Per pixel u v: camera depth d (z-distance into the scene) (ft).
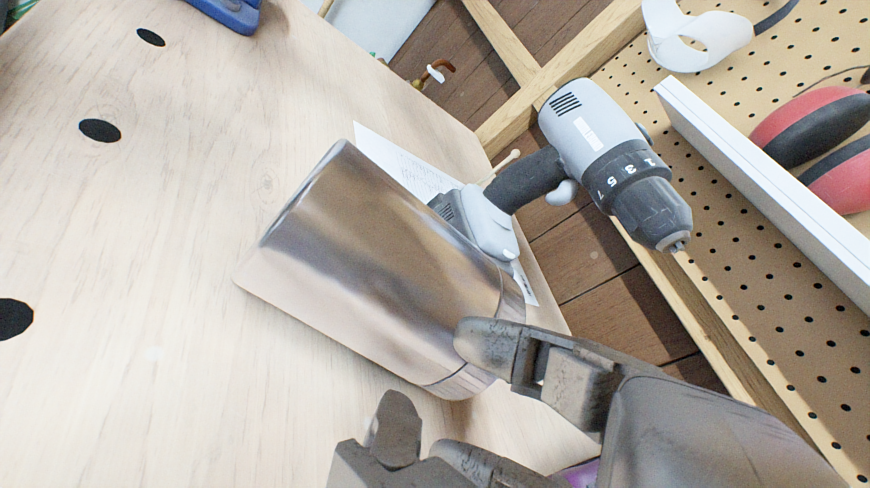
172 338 0.556
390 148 1.486
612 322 1.789
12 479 0.380
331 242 0.535
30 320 0.457
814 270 1.164
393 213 0.598
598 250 1.945
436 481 0.246
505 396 1.073
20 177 0.537
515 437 0.998
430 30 4.048
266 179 0.891
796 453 0.194
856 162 0.985
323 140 1.171
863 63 1.221
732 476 0.171
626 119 0.960
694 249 1.419
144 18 0.913
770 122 1.164
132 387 0.490
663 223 0.817
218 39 1.083
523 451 0.988
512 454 0.950
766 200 1.129
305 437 0.610
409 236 0.603
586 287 1.934
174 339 0.557
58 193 0.560
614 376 0.356
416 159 1.610
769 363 1.178
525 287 1.651
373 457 0.258
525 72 2.523
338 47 1.726
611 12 2.125
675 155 1.569
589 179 0.966
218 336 0.605
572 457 1.138
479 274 0.684
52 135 0.602
